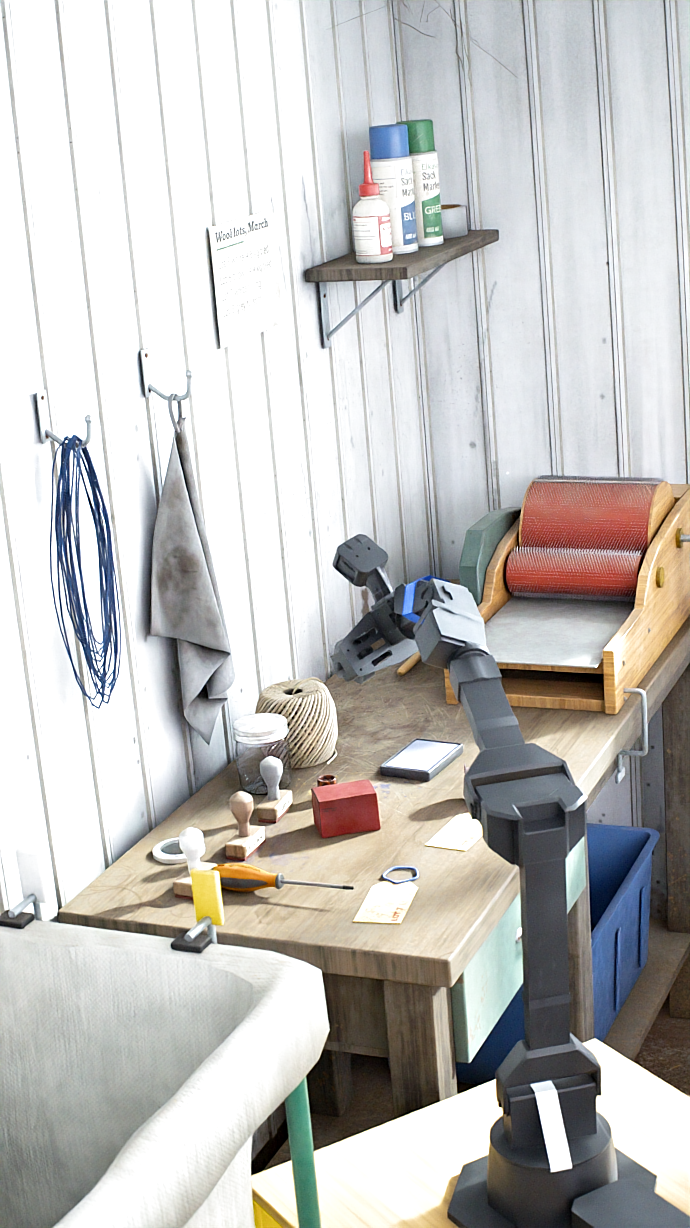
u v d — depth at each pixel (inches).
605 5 121.72
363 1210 76.84
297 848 95.35
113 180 95.24
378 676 118.66
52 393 90.71
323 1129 115.16
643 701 109.67
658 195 124.33
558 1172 73.06
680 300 125.82
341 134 120.75
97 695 96.24
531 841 70.25
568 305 129.09
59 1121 72.48
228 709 109.38
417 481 135.53
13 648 88.97
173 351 101.91
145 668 100.66
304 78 115.35
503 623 116.03
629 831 130.06
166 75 99.64
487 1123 82.24
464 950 84.50
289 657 117.09
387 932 85.84
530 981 72.32
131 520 98.63
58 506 89.14
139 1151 56.42
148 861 95.33
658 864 139.19
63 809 93.65
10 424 87.88
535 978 72.32
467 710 76.54
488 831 70.78
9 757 89.03
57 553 89.41
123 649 98.45
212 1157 59.45
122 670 98.45
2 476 87.19
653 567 115.22
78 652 94.24
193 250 103.41
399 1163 79.90
